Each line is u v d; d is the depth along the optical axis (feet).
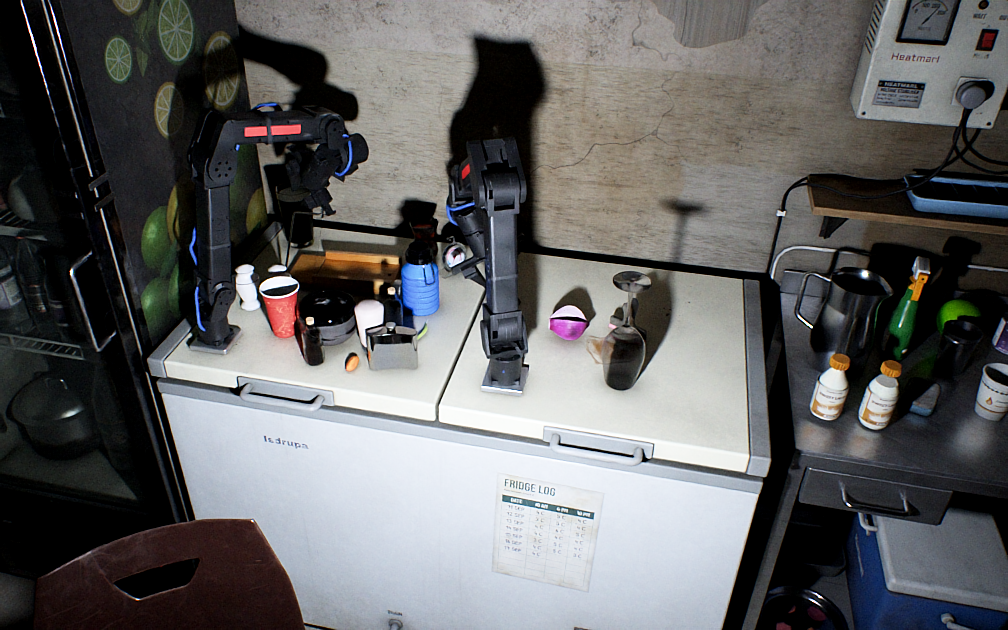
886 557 6.059
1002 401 5.255
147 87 5.231
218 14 5.915
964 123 5.297
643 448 4.926
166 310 5.781
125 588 7.139
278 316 5.608
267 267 6.494
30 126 6.298
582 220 6.727
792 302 6.485
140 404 5.648
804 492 5.337
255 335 5.759
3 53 4.832
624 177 6.439
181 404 5.751
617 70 6.001
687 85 5.943
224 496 6.204
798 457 5.186
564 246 6.897
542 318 5.934
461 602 6.238
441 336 5.754
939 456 5.102
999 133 5.634
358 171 6.964
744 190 6.272
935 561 6.010
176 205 5.725
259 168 6.831
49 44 4.380
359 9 6.199
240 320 5.906
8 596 7.405
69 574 4.142
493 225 4.821
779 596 6.903
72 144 4.652
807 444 5.186
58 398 6.769
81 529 6.743
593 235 6.778
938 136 5.736
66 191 4.749
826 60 5.636
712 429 4.989
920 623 6.047
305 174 5.795
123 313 5.320
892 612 6.048
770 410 7.317
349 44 6.368
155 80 5.302
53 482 6.722
